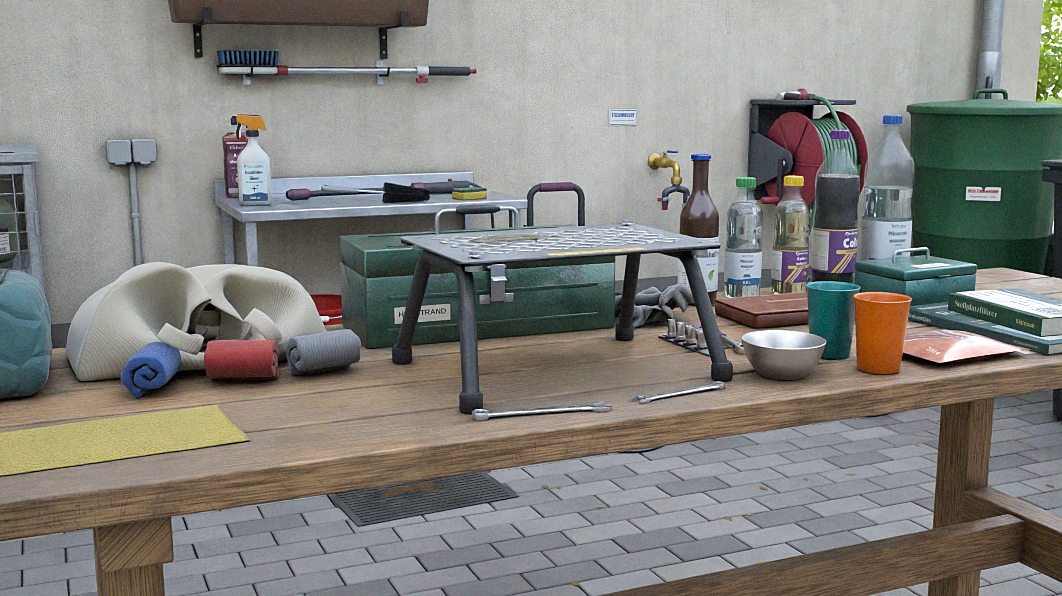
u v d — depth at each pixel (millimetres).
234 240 3715
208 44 3576
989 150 4188
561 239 1499
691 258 1498
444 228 3998
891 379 1492
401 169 3898
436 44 3870
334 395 1416
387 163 3875
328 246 3844
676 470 3463
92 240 3541
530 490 3296
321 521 3064
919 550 1960
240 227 3715
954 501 2222
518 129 4044
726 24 4307
